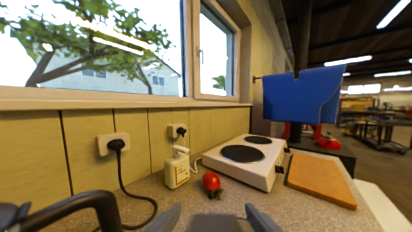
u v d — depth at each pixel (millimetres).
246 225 198
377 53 4079
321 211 291
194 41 722
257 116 1367
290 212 289
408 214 977
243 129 1149
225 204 313
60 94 353
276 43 2051
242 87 1262
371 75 7444
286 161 548
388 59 4780
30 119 248
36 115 254
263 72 1555
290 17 2460
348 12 2335
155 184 392
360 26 2752
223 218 75
